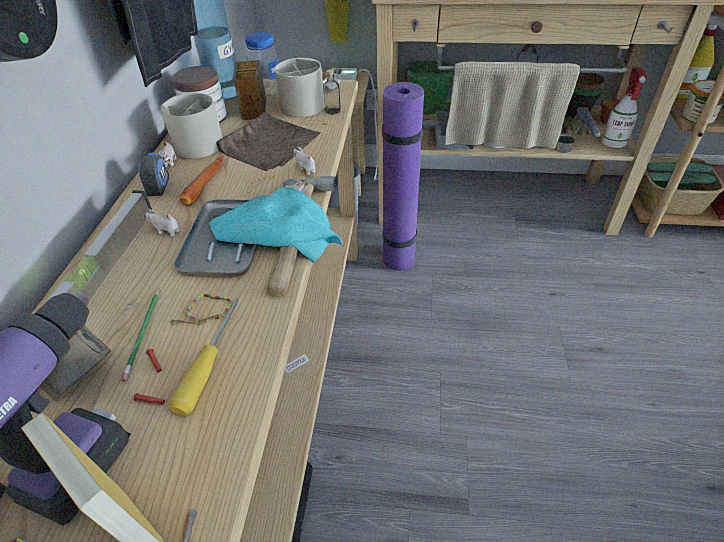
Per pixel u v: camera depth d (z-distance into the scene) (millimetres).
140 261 867
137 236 916
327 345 1247
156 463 607
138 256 877
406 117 1316
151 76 958
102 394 679
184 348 730
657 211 1710
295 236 855
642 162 1587
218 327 756
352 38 1816
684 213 1766
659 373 1385
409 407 1339
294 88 1167
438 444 1262
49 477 532
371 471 1218
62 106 863
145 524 492
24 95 779
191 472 597
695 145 1523
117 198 1038
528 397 1347
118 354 726
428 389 1376
